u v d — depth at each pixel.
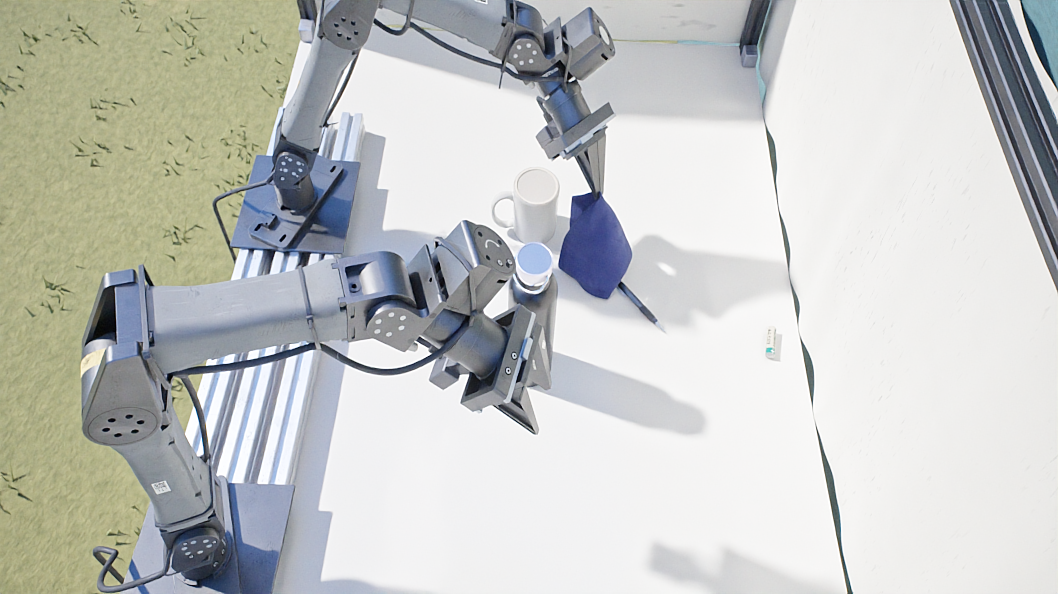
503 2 1.140
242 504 1.112
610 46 1.189
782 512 1.178
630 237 1.439
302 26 1.669
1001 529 0.806
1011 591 0.781
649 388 1.278
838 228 1.220
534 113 1.599
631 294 1.359
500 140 1.557
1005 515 0.801
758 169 1.534
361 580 1.109
